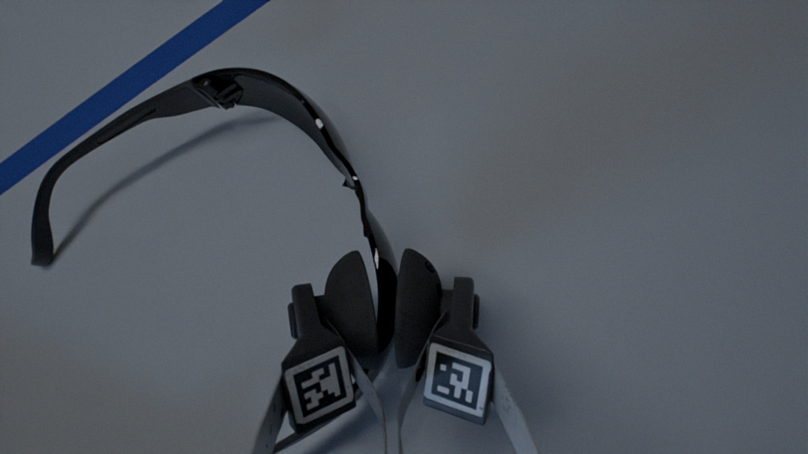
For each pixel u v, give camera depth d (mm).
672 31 228
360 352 180
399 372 225
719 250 210
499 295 223
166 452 239
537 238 224
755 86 218
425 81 245
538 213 226
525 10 242
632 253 216
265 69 263
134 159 268
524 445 141
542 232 224
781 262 205
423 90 245
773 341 201
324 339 162
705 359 204
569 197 224
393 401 224
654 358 208
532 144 231
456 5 249
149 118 239
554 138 230
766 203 209
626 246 217
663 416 204
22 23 298
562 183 226
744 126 216
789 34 218
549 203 225
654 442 203
